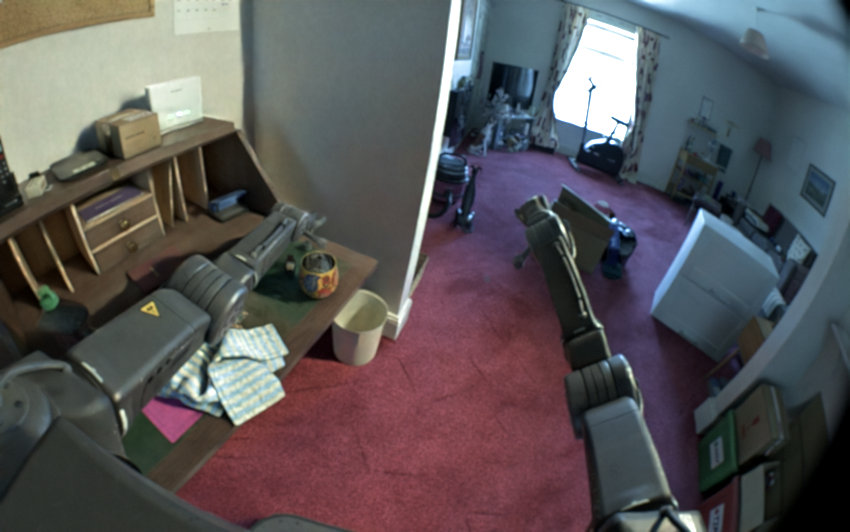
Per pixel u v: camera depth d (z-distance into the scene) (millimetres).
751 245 992
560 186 3310
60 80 611
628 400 221
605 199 3137
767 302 829
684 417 870
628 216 2816
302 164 1351
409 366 1381
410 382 1306
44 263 663
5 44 412
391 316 1450
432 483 902
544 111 4252
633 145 3666
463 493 855
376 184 1210
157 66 885
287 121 1294
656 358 1262
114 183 841
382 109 1069
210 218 996
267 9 1106
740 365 968
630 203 3123
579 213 2004
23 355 380
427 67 931
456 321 1625
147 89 769
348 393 1248
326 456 996
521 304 1733
